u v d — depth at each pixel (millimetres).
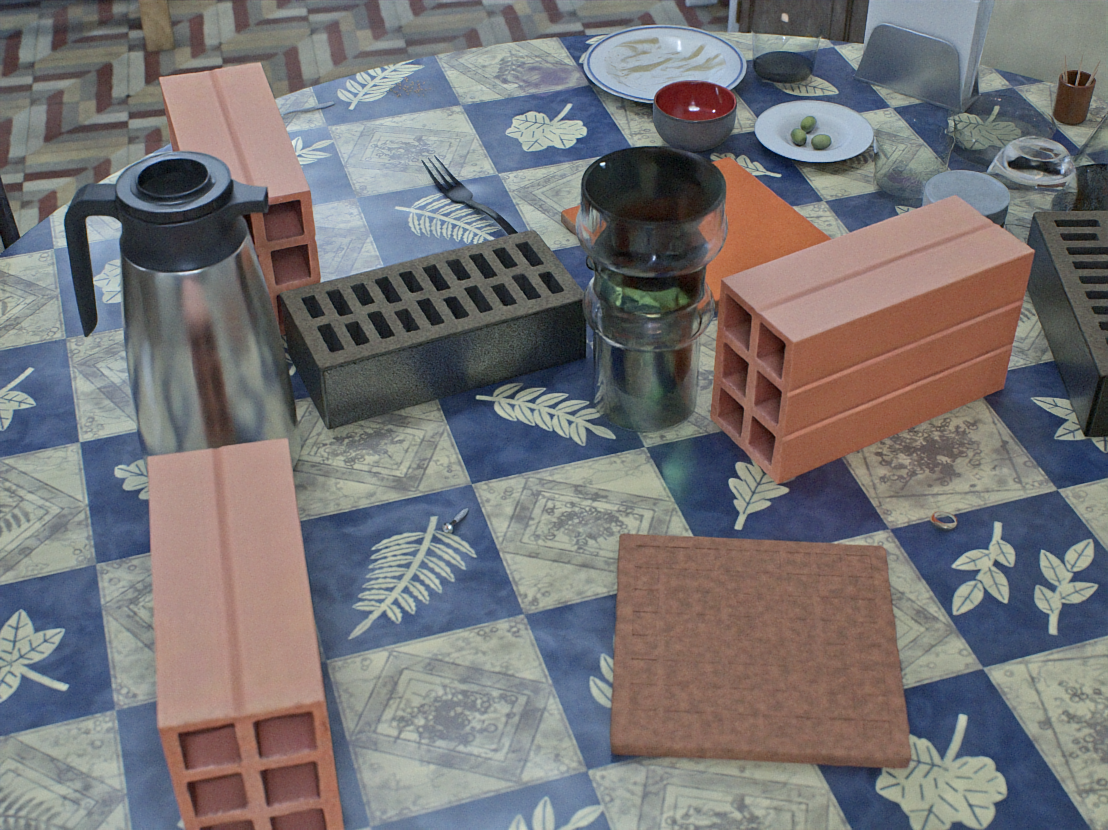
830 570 1256
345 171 1730
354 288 1455
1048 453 1379
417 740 1147
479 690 1182
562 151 1759
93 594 1257
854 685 1166
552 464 1370
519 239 1505
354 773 1125
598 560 1283
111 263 1600
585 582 1265
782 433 1315
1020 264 1349
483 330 1409
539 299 1433
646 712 1149
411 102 1842
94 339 1506
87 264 1245
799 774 1123
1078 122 1796
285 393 1316
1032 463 1369
